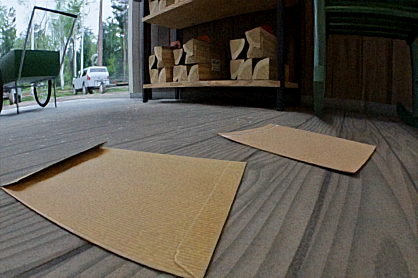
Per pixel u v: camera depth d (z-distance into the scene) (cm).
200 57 145.8
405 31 66.0
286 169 30.6
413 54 68.7
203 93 196.8
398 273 10.1
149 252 14.5
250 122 72.0
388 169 28.0
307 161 32.4
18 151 39.1
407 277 9.5
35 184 23.5
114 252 14.2
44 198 20.4
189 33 195.9
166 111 107.4
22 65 149.1
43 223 16.5
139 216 18.9
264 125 66.5
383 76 102.9
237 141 45.3
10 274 10.0
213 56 158.4
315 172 29.0
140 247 15.0
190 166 31.7
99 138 51.1
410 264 10.4
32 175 26.4
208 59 154.1
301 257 13.8
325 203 20.7
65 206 19.4
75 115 106.6
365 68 109.6
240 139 46.9
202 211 20.1
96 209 19.5
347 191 22.7
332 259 13.1
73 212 18.5
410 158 32.1
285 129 57.4
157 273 12.9
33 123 84.3
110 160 33.9
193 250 14.9
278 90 105.7
